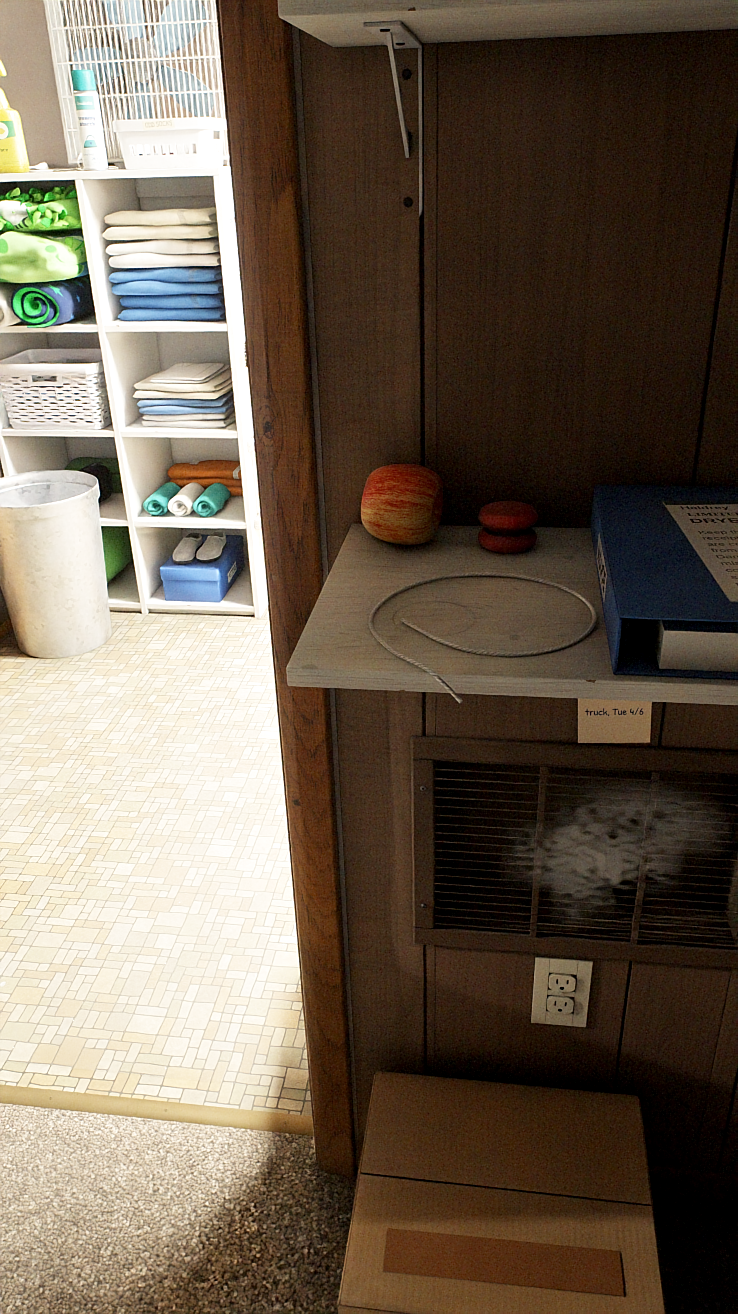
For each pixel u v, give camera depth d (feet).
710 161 2.550
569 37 2.465
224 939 6.152
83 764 7.992
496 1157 3.857
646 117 2.523
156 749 8.166
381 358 2.902
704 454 2.906
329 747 3.543
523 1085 4.154
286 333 2.867
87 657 9.726
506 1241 3.555
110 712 8.738
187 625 10.332
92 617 9.731
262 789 7.605
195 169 8.453
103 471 10.547
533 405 2.906
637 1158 3.838
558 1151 3.874
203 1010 5.642
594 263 2.702
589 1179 3.764
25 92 9.660
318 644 2.382
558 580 2.695
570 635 2.388
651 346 2.784
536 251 2.708
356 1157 4.703
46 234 9.507
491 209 2.674
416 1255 3.519
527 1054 4.198
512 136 2.585
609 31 2.385
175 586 10.497
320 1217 4.518
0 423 9.844
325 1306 4.168
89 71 8.427
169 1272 4.313
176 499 10.053
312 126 2.638
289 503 3.119
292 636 3.349
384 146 2.637
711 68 2.455
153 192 9.840
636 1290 3.394
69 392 9.557
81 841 7.083
